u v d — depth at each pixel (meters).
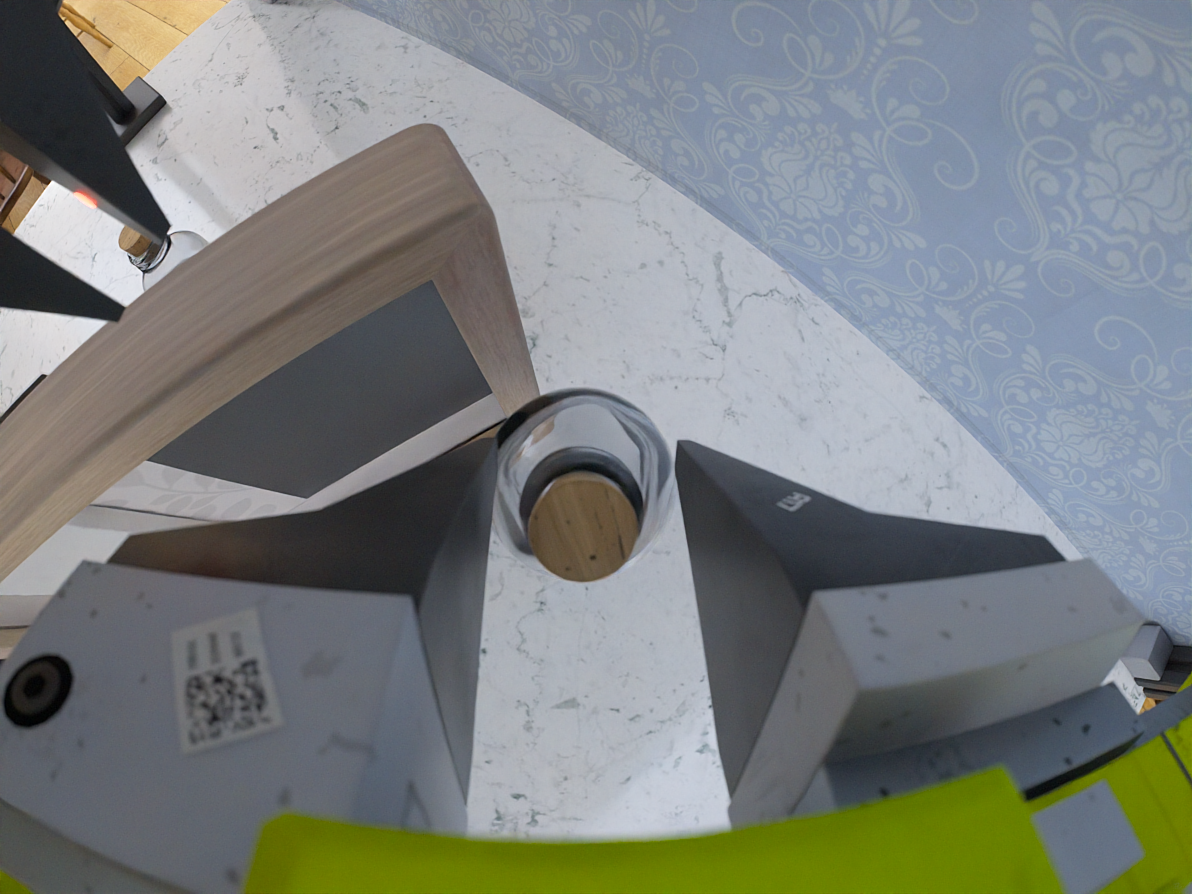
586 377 0.277
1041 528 0.270
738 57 0.190
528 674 0.251
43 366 0.269
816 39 0.159
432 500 0.069
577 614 0.257
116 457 0.089
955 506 0.271
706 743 0.247
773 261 0.292
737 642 0.066
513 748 0.244
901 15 0.129
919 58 0.138
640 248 0.291
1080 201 0.132
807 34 0.160
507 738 0.245
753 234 0.285
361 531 0.058
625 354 0.280
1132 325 0.146
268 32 0.322
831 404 0.279
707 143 0.249
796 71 0.178
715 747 0.247
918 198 0.188
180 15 1.412
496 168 0.298
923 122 0.158
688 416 0.275
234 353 0.088
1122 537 0.225
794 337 0.285
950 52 0.128
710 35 0.189
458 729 0.060
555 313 0.283
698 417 0.275
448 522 0.062
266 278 0.089
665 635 0.256
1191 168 0.088
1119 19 0.075
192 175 0.296
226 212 0.290
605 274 0.287
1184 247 0.107
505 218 0.292
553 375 0.277
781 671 0.052
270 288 0.089
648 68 0.228
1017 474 0.270
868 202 0.210
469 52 0.301
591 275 0.287
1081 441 0.210
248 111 0.306
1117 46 0.082
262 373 0.100
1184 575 0.194
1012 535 0.057
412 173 0.094
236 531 0.055
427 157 0.094
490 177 0.297
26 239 0.287
